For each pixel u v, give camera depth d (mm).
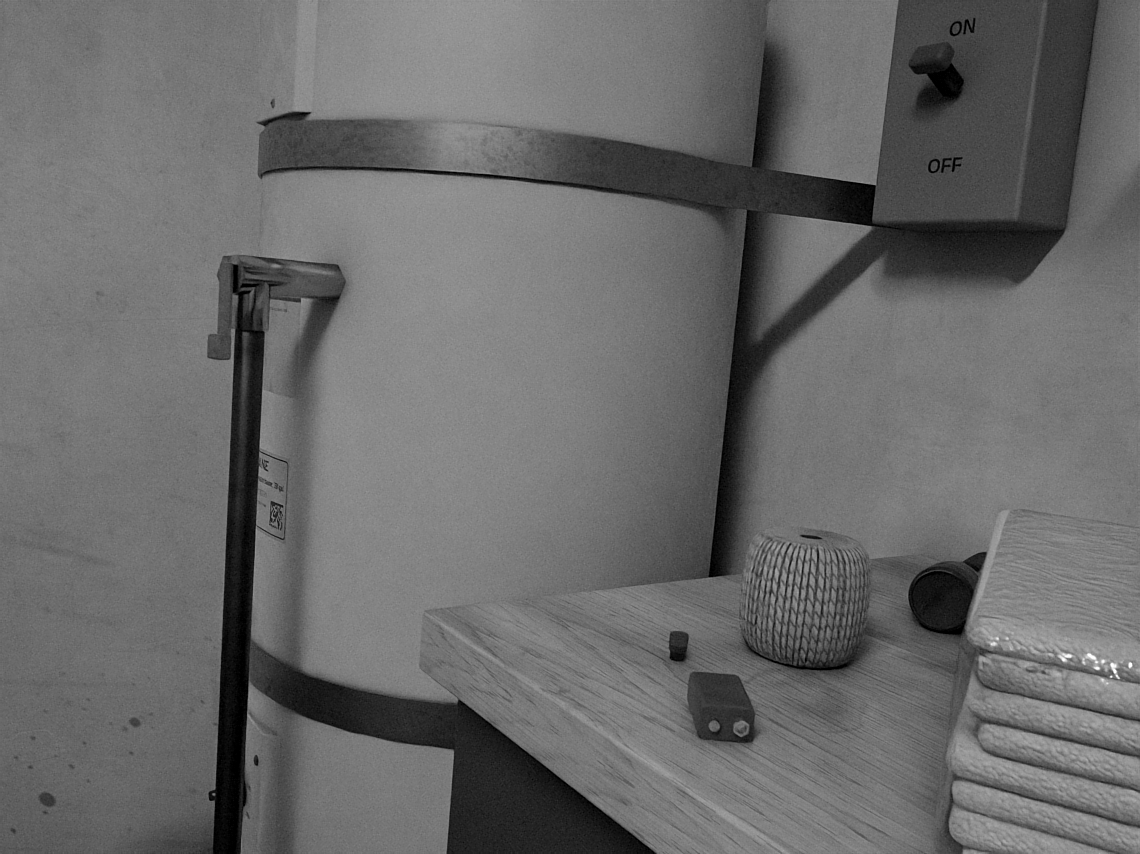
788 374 1063
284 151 853
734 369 1129
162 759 1194
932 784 459
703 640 633
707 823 426
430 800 844
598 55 780
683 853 438
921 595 696
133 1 1056
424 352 800
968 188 807
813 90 1034
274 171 880
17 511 1068
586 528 837
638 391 841
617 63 787
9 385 1046
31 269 1041
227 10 1109
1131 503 774
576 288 802
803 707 537
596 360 817
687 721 506
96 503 1110
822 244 1024
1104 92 790
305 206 839
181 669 1191
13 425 1053
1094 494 797
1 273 1026
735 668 588
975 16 802
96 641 1132
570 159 782
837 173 1008
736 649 621
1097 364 795
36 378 1059
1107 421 789
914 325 934
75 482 1095
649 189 812
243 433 762
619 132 796
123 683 1156
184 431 1151
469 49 768
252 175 1151
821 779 455
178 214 1113
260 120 900
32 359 1054
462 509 813
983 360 876
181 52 1089
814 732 506
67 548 1101
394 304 802
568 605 681
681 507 903
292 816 891
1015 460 852
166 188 1102
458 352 797
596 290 808
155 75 1078
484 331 795
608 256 808
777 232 1075
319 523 850
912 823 422
